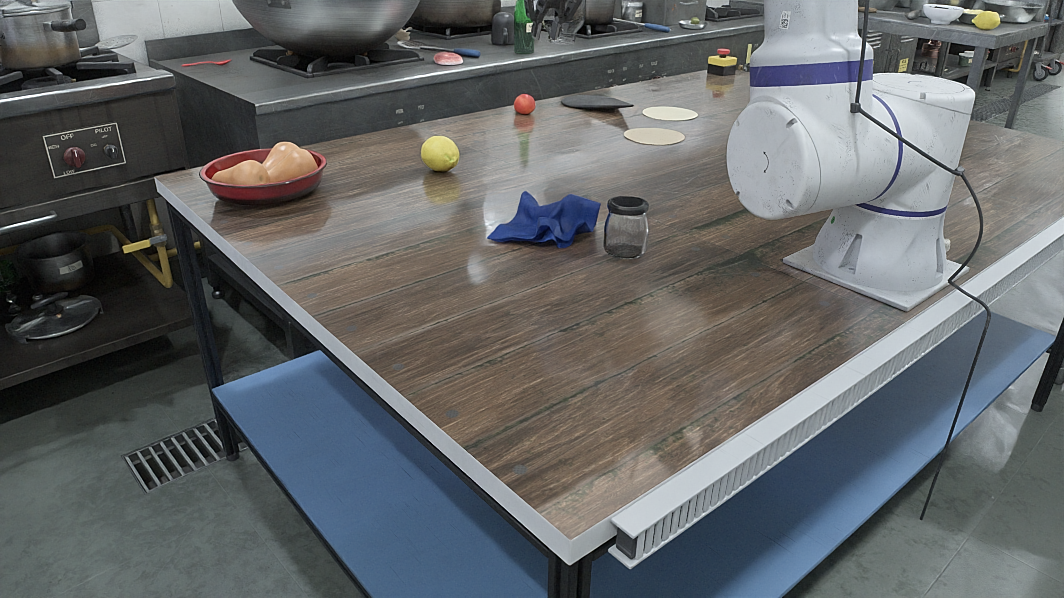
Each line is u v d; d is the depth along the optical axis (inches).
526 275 45.65
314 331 41.35
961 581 61.62
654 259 47.84
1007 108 212.73
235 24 100.77
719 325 40.53
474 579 50.77
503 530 54.82
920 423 66.28
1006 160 67.96
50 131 66.55
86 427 78.84
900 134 38.85
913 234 42.65
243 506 69.02
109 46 86.60
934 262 43.44
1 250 89.83
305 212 54.43
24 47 68.46
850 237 44.26
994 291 46.33
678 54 114.60
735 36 122.87
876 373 37.51
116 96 68.72
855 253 44.81
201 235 56.18
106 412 81.25
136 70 75.12
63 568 61.83
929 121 39.64
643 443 31.70
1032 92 232.98
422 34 110.25
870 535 66.42
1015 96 135.61
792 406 34.27
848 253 44.74
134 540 64.92
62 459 74.18
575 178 61.44
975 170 65.09
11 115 63.45
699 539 54.14
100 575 61.34
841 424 66.17
